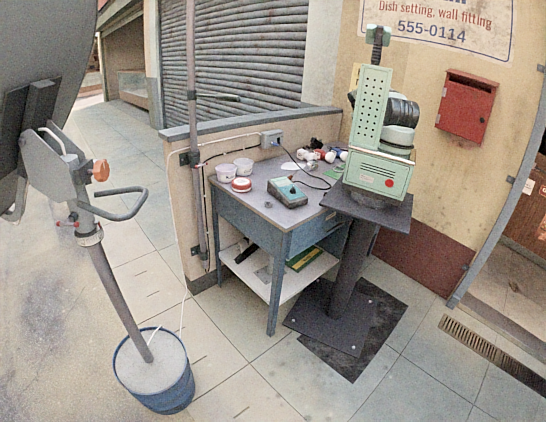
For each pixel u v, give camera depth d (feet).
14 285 4.781
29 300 4.544
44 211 7.510
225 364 4.100
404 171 2.904
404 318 4.948
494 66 3.126
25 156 1.382
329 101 6.113
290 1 5.967
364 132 2.961
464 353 4.079
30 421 2.453
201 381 3.797
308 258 5.075
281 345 4.473
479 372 3.652
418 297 5.421
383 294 5.514
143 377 2.805
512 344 4.002
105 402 3.206
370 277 5.976
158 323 4.666
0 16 0.649
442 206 4.853
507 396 3.024
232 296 5.387
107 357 3.898
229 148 4.284
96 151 12.326
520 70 2.770
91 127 16.594
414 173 5.128
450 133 4.254
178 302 5.142
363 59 5.030
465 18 3.118
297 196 3.543
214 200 4.389
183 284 5.563
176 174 3.835
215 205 4.440
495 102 3.375
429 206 5.086
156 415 3.207
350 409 3.443
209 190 4.400
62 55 1.382
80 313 4.569
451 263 5.010
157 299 5.150
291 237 3.360
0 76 0.896
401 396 3.544
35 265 5.454
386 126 2.930
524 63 2.651
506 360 3.712
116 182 9.422
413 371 3.920
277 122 4.728
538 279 5.611
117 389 3.444
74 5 1.194
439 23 3.533
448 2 3.194
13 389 2.797
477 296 5.329
